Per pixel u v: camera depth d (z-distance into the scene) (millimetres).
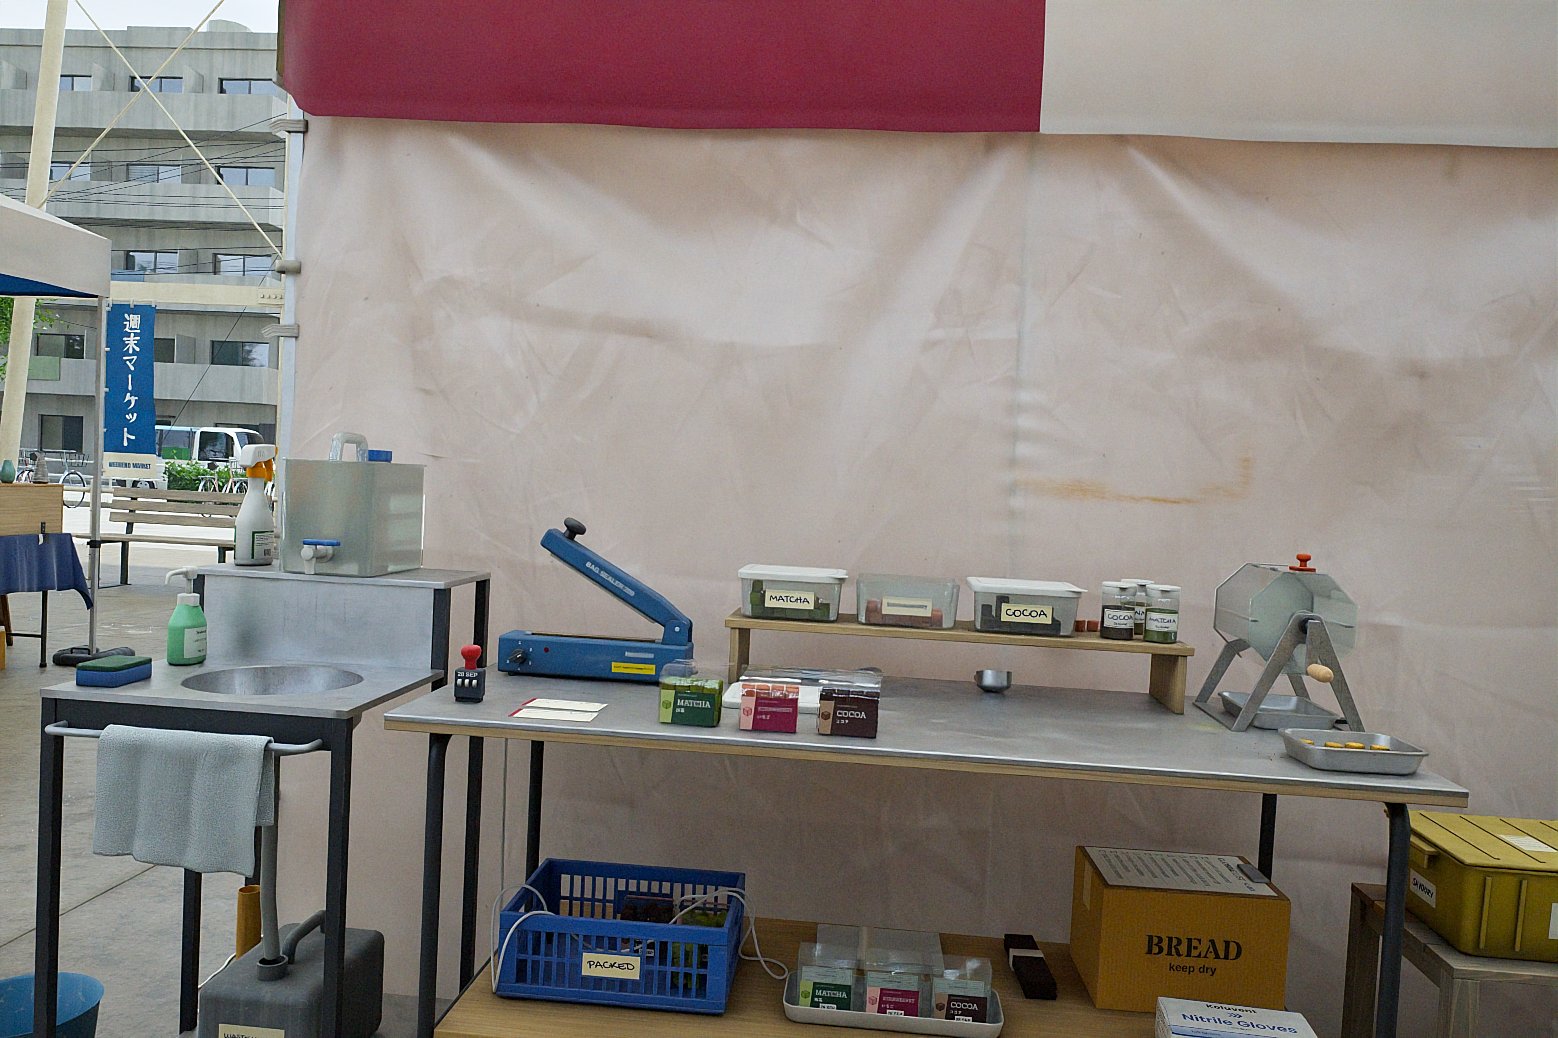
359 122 2284
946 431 2197
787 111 2156
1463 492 2130
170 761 1577
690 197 2250
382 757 2330
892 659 2225
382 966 2050
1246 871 1912
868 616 1997
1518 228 2113
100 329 5934
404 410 2338
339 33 2233
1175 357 2179
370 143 2293
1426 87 2052
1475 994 1637
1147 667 2199
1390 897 1529
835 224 2219
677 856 2283
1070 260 2183
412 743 2321
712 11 2178
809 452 2236
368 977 1993
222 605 1997
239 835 1575
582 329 2257
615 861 2307
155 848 1575
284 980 1838
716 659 2269
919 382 2199
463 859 2321
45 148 10943
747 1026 1713
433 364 2313
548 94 2192
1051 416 2194
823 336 2217
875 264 2210
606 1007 1751
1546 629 2132
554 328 2265
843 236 2217
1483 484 2122
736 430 2230
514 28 2203
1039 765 1522
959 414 2200
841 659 2239
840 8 2156
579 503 2281
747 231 2250
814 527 2234
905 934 2053
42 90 10947
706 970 1734
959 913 2244
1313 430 2155
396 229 2307
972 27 2129
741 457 2238
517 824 2320
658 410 2239
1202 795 2191
